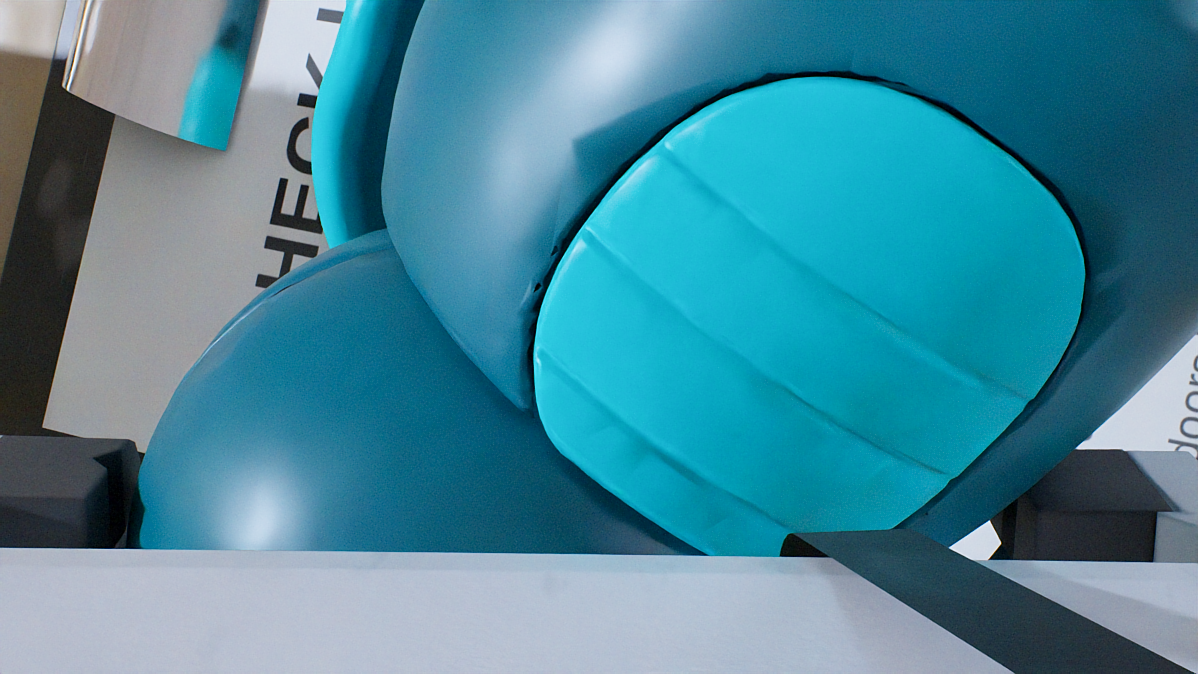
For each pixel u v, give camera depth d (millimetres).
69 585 103
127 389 365
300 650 96
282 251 357
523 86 130
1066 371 130
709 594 103
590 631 99
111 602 101
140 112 359
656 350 127
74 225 375
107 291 369
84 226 374
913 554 106
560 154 128
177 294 364
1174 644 98
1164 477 151
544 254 129
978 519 143
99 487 147
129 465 157
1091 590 104
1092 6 113
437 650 96
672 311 126
